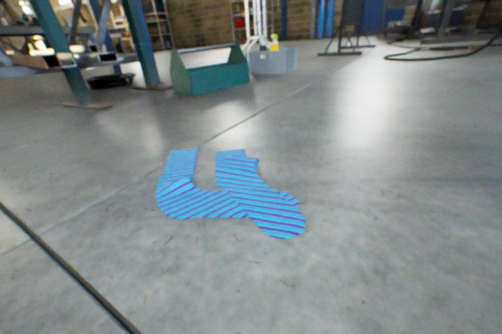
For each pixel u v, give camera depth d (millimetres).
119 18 12238
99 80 1867
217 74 1420
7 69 1317
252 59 1910
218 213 433
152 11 11490
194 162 620
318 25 7960
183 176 560
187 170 585
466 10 6142
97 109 1276
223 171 550
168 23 11385
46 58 1086
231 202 458
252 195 468
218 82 1443
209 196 481
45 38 6941
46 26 1153
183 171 582
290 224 392
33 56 1027
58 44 1194
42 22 1153
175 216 434
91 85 1931
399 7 4736
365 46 3352
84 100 1339
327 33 7912
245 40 9427
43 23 1153
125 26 12930
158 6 11199
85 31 5308
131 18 1503
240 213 428
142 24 1706
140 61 1645
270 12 8750
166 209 455
